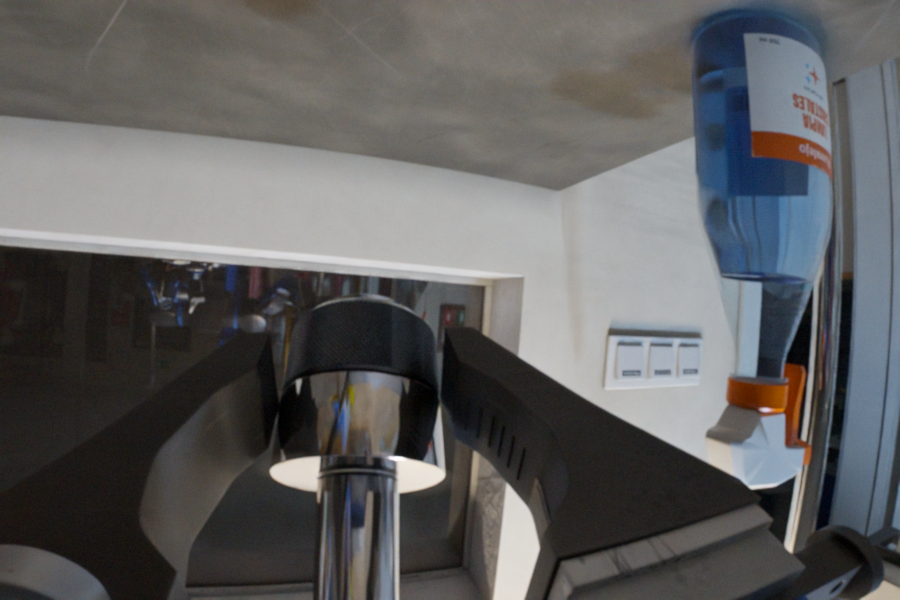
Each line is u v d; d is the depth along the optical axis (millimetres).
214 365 90
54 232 373
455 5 213
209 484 78
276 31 240
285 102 345
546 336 573
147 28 228
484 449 104
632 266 626
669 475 66
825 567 55
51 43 235
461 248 531
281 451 98
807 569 55
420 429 106
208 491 77
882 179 1184
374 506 99
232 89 318
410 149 457
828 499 1534
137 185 403
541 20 220
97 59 260
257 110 361
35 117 355
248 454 92
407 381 111
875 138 1202
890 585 279
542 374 99
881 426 1142
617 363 600
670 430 660
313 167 469
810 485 293
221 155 434
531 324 565
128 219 400
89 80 289
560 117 347
